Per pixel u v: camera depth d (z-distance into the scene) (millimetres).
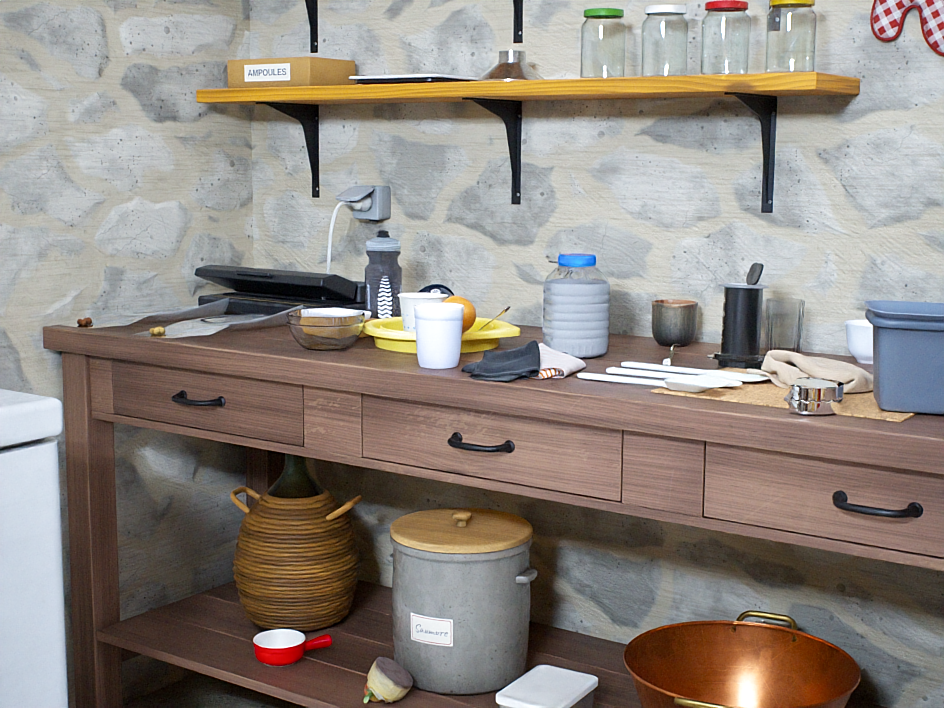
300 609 2669
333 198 2988
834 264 2349
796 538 1829
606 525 2681
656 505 1948
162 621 2772
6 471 1883
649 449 1944
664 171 2515
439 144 2804
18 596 1920
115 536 2736
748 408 1853
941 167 2224
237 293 2953
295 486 2821
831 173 2332
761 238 2420
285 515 2671
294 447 2349
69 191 2698
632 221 2566
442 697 2399
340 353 2329
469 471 2135
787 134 2369
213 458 3102
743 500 1868
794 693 2292
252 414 2398
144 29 2818
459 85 2507
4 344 2605
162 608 2850
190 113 2946
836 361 2084
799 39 2336
